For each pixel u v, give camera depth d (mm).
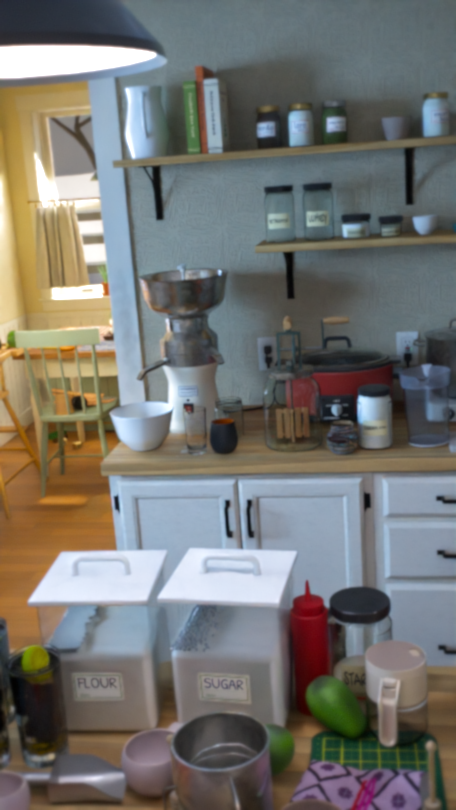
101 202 3062
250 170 2976
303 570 2673
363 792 1200
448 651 2629
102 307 6511
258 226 3019
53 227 6381
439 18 2775
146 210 3060
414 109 2853
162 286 2748
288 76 2883
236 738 1175
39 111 6280
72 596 1318
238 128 2947
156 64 930
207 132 2761
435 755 1266
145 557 1433
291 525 2642
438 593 2621
